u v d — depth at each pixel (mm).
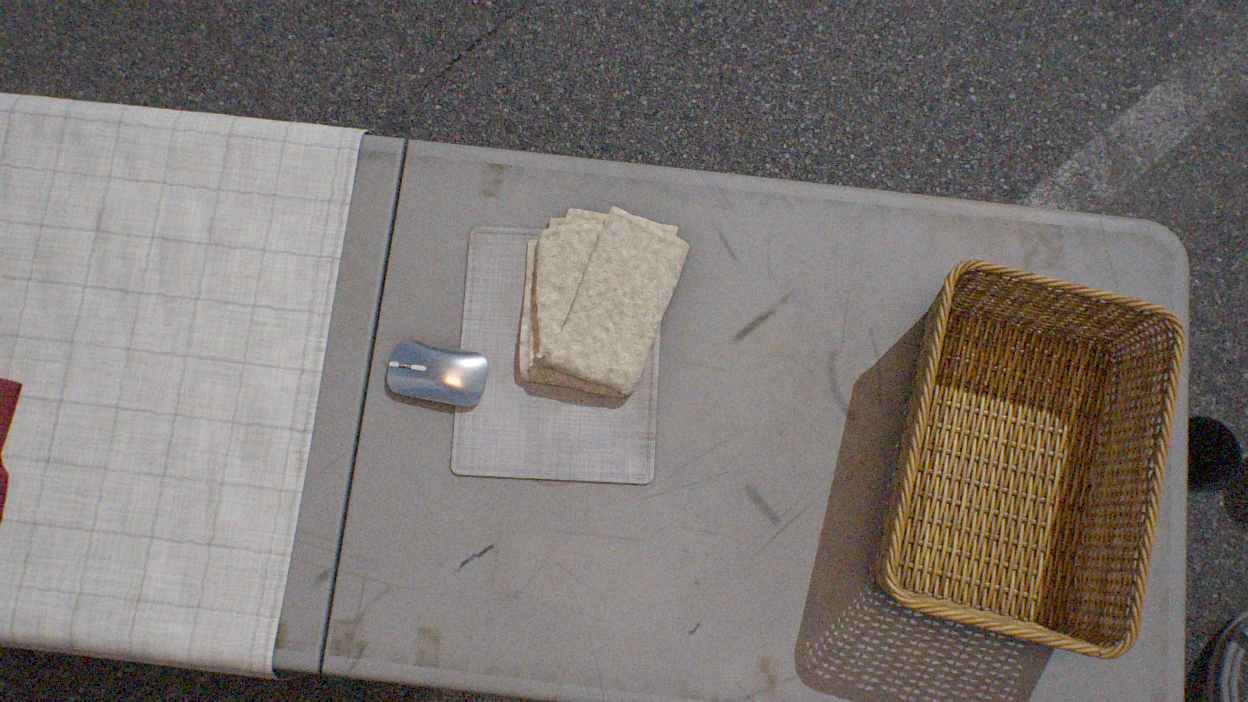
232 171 1223
